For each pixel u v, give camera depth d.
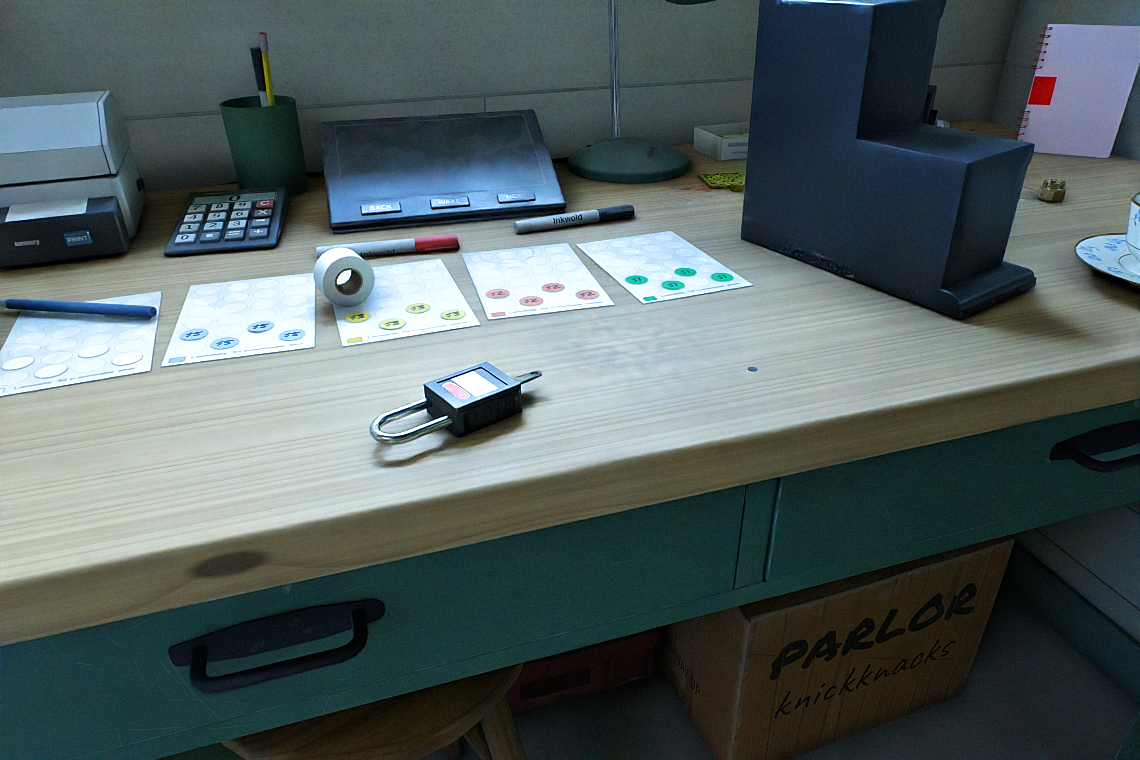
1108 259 0.659
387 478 0.428
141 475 0.432
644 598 0.556
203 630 0.452
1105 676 1.232
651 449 0.450
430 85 0.990
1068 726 1.155
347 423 0.477
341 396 0.505
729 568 0.569
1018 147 0.583
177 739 0.486
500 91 1.020
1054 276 0.671
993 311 0.610
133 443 0.460
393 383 0.519
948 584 1.039
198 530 0.391
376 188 0.815
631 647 1.172
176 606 0.394
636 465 0.445
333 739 0.639
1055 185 0.848
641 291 0.649
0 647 0.417
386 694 0.524
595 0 1.004
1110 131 1.005
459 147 0.868
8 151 0.692
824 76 0.626
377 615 0.485
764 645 0.961
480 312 0.617
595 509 0.451
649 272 0.685
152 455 0.449
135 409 0.493
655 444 0.454
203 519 0.399
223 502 0.411
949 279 0.601
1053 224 0.790
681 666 1.164
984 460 0.602
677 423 0.473
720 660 1.025
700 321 0.599
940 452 0.581
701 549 0.550
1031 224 0.791
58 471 0.436
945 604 1.059
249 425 0.476
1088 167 0.981
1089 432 0.625
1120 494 0.687
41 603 0.370
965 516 0.628
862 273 0.653
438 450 0.451
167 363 0.545
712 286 0.656
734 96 1.124
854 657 1.043
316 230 0.796
